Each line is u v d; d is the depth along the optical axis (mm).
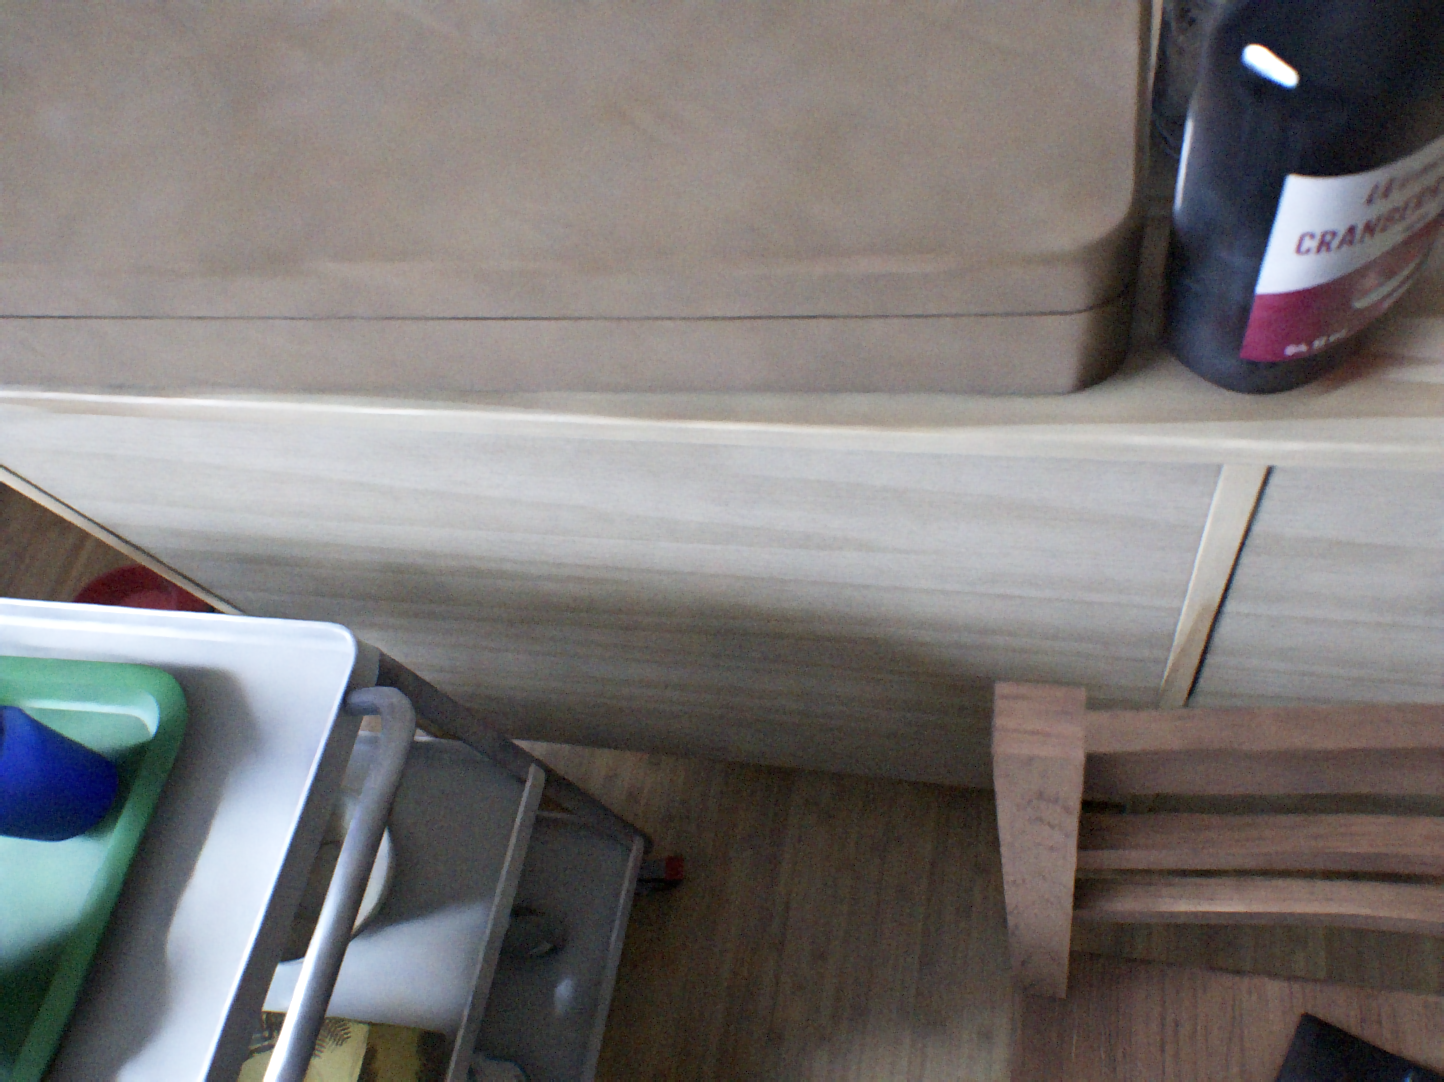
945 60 599
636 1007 1405
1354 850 594
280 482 843
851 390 652
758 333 613
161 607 1759
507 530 864
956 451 653
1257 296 538
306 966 671
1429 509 647
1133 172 549
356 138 648
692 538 828
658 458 722
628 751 1544
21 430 825
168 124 678
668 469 734
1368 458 601
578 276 587
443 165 628
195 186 653
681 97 620
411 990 1012
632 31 648
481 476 785
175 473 856
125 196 658
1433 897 679
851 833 1448
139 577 1756
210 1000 725
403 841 1071
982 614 878
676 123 613
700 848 1472
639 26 649
